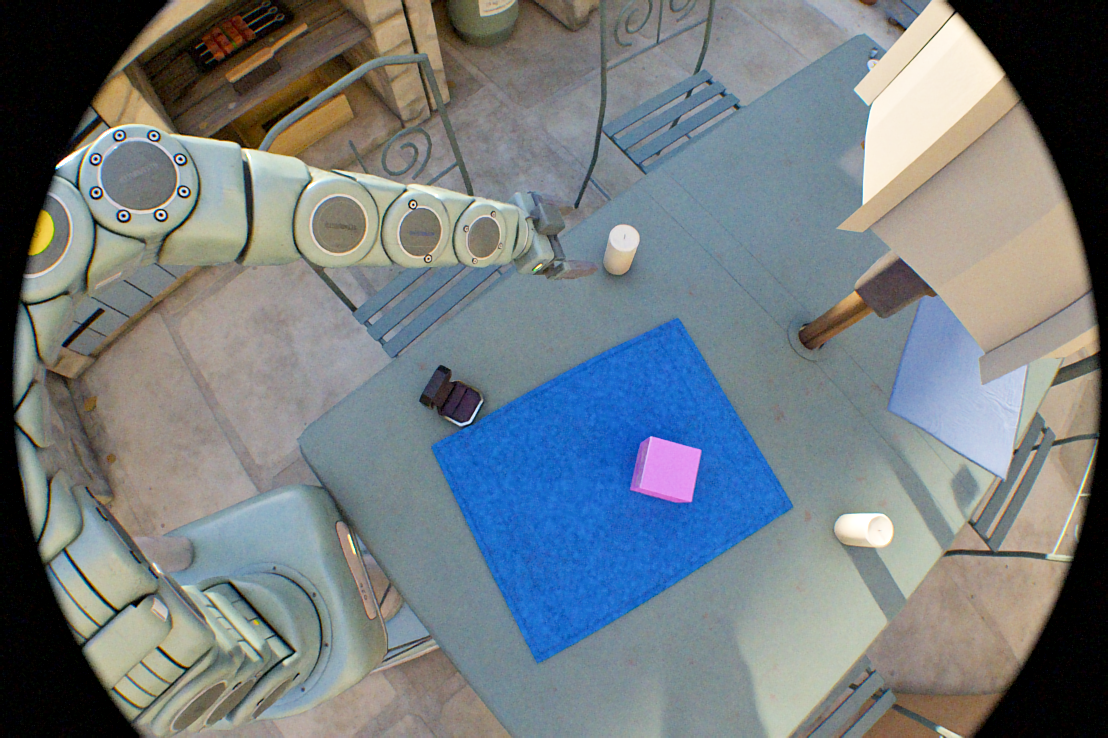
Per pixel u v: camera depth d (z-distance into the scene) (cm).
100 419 147.1
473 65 190.1
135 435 145.9
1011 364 36.8
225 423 148.7
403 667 132.1
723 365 80.7
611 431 76.7
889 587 71.9
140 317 157.1
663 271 84.9
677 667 68.3
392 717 128.6
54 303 24.0
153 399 149.3
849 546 73.5
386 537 71.8
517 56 191.6
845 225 42.9
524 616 69.2
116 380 150.5
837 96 98.2
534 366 79.5
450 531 72.4
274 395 151.4
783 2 209.4
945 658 135.8
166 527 138.9
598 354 80.5
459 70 188.7
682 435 76.9
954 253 36.0
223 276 162.1
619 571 71.3
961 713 108.9
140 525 138.8
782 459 76.9
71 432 137.0
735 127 94.2
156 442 145.7
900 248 40.4
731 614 70.5
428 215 45.0
